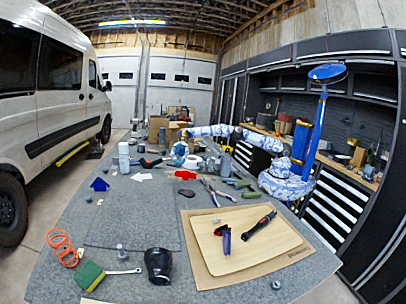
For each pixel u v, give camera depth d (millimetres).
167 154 1412
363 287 506
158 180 956
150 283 348
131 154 1308
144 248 469
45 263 251
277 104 2677
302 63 1507
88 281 261
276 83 2466
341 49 932
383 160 921
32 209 1133
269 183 911
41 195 1433
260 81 2943
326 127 1722
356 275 647
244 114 3132
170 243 514
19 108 798
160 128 1499
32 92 986
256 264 440
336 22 1205
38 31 710
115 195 726
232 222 646
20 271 388
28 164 1022
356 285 590
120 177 916
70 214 516
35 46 775
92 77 4900
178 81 5851
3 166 729
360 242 753
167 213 674
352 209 926
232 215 692
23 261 503
